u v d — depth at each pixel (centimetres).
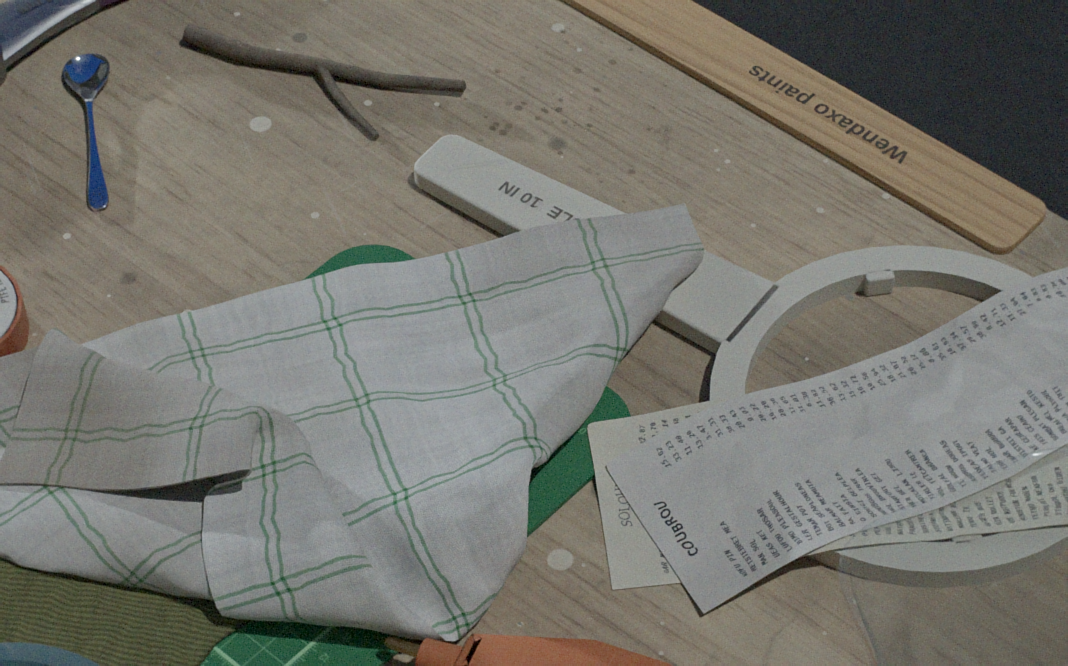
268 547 78.0
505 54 96.1
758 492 81.1
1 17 96.6
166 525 79.6
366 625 77.3
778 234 89.7
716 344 85.7
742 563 79.7
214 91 95.1
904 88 216.9
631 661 75.6
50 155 93.1
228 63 96.1
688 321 86.0
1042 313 85.8
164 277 89.0
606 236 88.3
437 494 78.9
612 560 80.6
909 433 83.6
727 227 90.0
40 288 88.8
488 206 89.7
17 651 67.9
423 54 96.2
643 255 87.3
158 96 95.0
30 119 94.4
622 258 87.3
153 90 95.2
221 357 85.7
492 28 97.0
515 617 79.4
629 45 96.3
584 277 86.8
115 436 81.9
